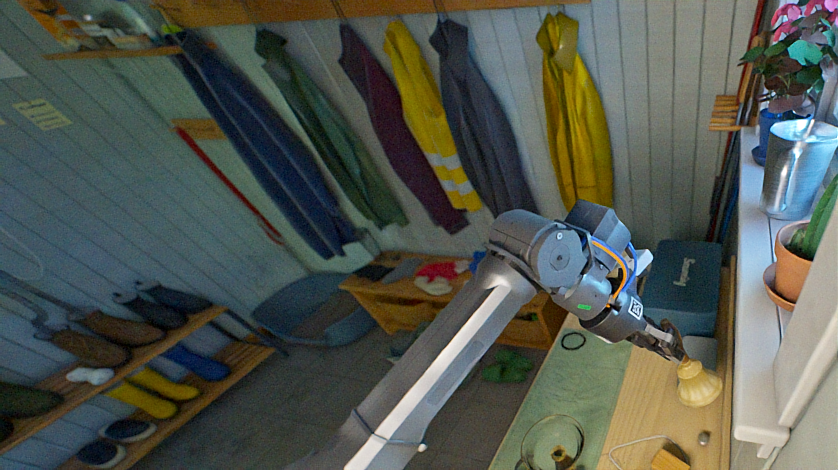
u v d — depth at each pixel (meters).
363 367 2.068
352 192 1.742
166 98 1.693
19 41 1.404
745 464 0.466
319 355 2.157
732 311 0.904
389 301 2.163
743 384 0.308
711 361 0.752
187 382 1.924
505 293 0.284
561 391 0.809
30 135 1.450
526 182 1.607
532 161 1.523
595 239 0.336
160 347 1.649
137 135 1.713
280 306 2.317
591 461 0.686
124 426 1.641
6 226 1.422
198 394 1.829
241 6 1.296
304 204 1.794
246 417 1.855
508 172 1.441
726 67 1.134
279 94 1.548
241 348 2.096
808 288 0.237
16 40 1.398
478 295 0.283
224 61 1.489
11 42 1.389
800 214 0.500
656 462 0.635
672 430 0.726
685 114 1.260
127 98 1.672
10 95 1.399
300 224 1.849
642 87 1.227
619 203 1.583
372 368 2.059
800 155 0.425
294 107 1.418
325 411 1.857
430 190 1.611
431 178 1.586
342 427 0.255
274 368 2.098
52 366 1.561
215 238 2.025
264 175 1.677
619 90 1.249
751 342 0.342
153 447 1.660
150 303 1.727
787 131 0.490
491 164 1.453
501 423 1.752
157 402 1.745
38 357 1.525
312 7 1.247
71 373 1.480
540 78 1.275
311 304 2.475
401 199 1.844
